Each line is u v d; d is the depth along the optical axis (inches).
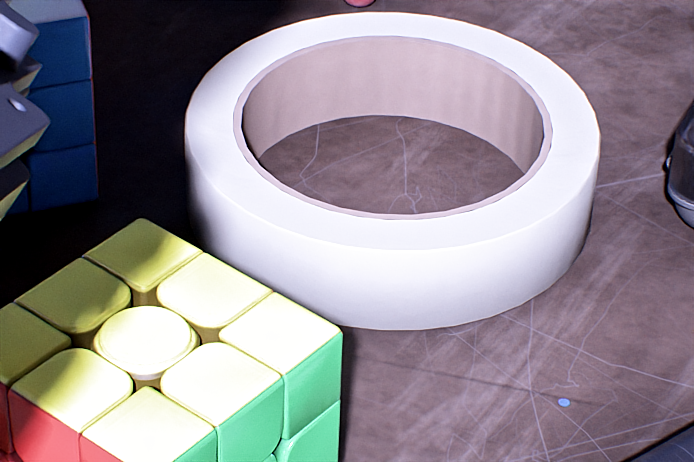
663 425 18.37
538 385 18.74
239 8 23.67
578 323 19.44
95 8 23.58
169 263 16.45
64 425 15.00
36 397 15.18
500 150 21.61
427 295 19.03
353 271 18.88
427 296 19.04
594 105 22.32
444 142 21.69
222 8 23.66
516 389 18.69
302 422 15.97
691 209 20.15
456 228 18.99
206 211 19.73
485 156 21.52
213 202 19.51
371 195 20.93
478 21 23.59
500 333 19.30
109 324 15.84
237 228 19.32
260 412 15.38
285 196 19.30
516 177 21.24
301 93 21.52
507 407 18.50
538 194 19.44
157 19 23.44
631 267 20.13
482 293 19.22
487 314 19.41
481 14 23.71
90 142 20.19
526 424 18.33
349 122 21.93
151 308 16.01
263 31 23.30
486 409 18.47
